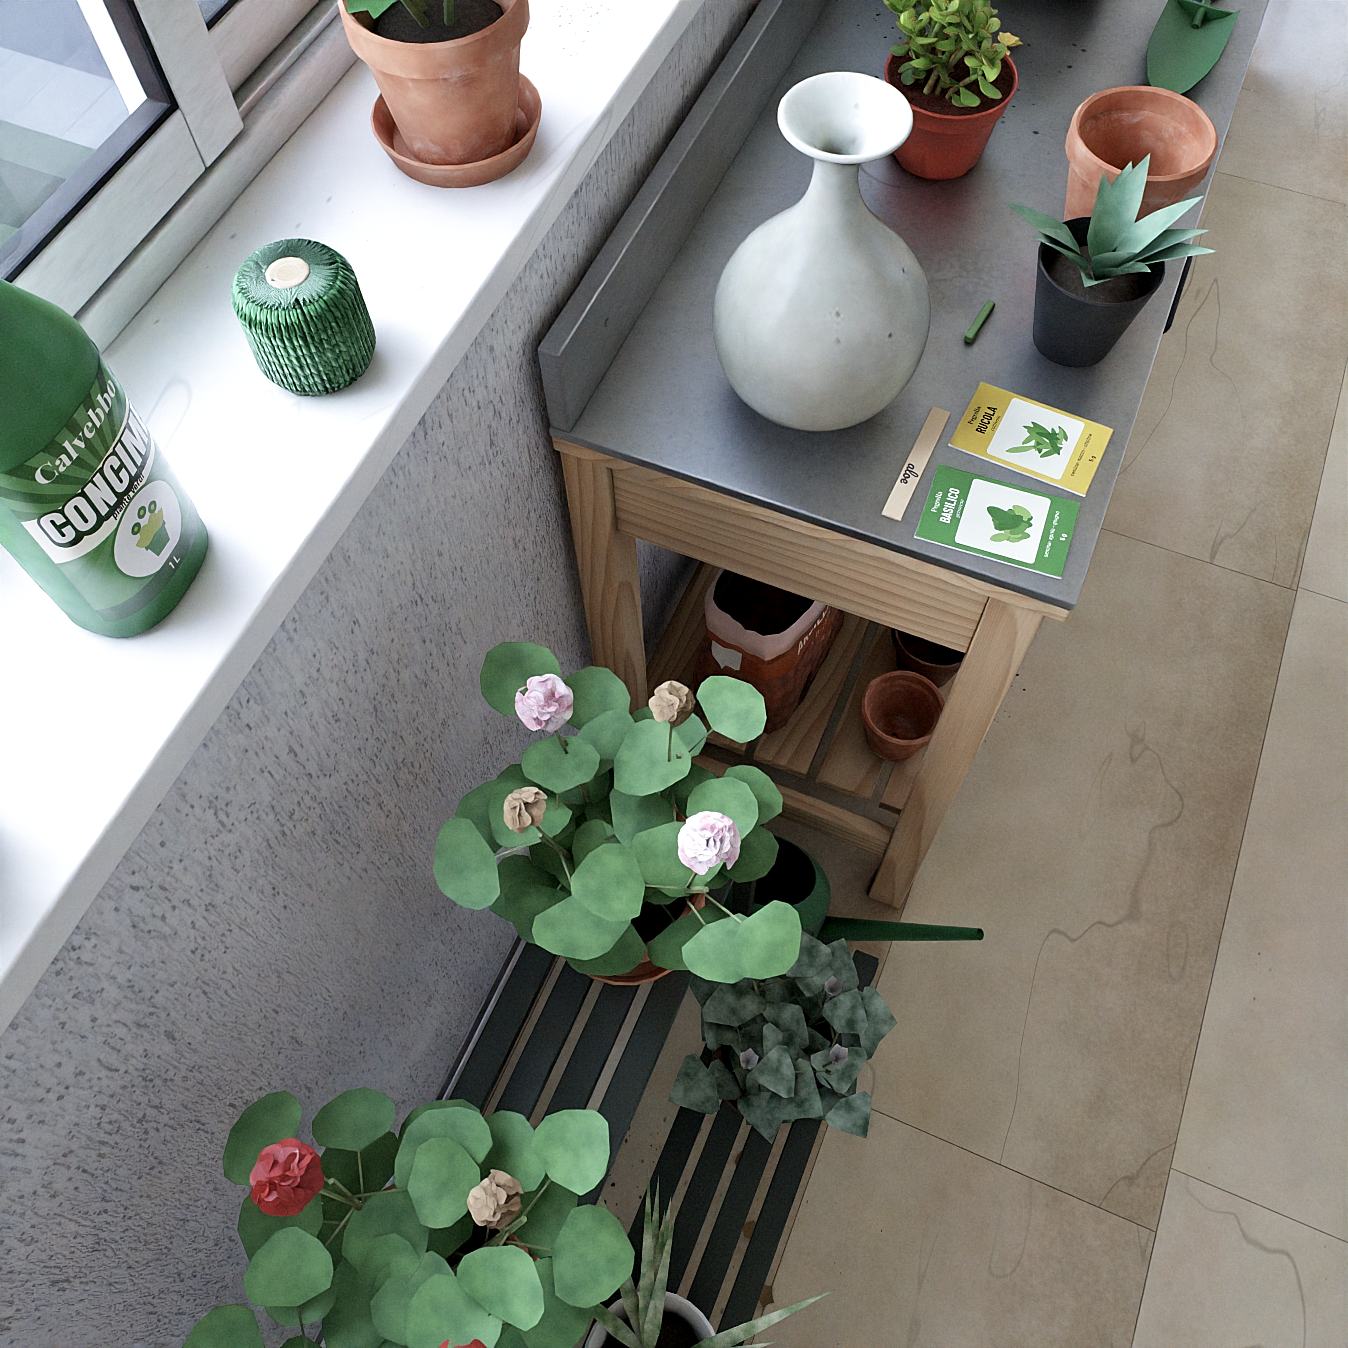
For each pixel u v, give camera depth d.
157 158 0.748
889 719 1.501
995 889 1.619
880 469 0.959
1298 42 2.470
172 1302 0.921
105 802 0.613
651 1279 0.993
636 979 0.947
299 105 0.851
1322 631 1.804
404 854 1.051
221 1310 0.675
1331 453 1.964
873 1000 1.092
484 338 0.846
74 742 0.630
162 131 0.744
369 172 0.838
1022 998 1.549
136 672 0.649
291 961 0.907
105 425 0.566
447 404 0.828
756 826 0.847
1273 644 1.794
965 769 1.199
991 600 0.946
